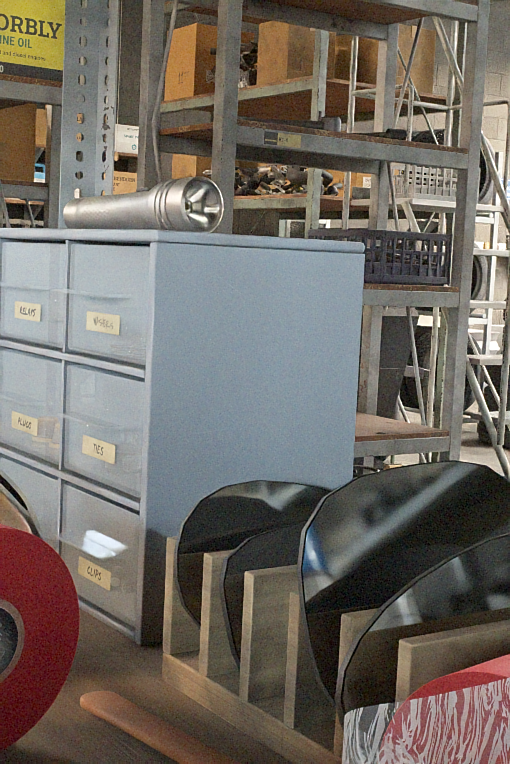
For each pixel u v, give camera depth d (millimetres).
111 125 1181
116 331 791
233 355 786
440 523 642
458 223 3897
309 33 6179
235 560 660
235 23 3306
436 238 3852
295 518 737
